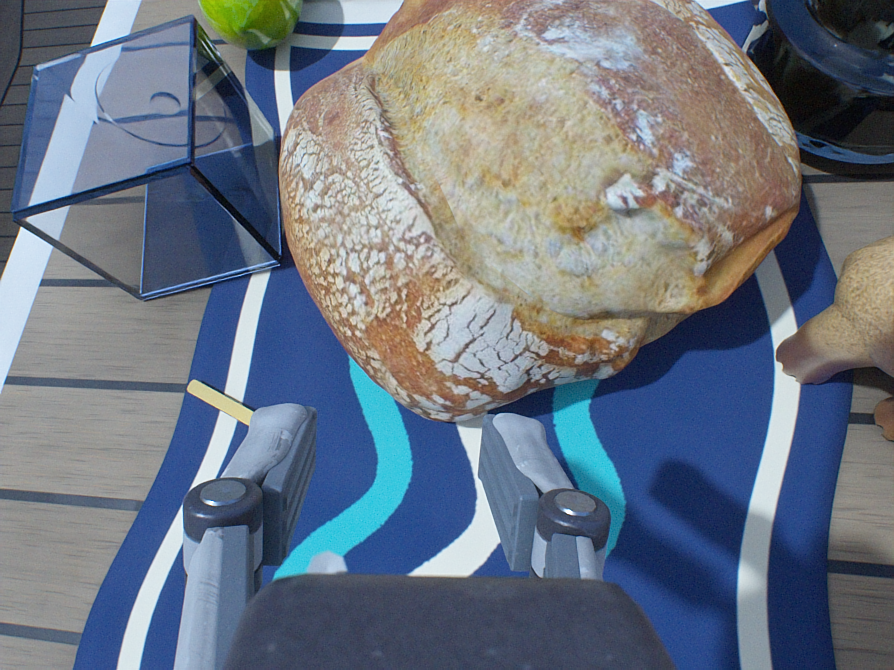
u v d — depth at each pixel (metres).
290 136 0.236
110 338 0.297
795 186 0.202
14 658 0.247
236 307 0.289
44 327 0.306
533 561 0.102
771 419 0.230
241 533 0.088
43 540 0.264
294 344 0.277
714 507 0.222
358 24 0.343
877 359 0.188
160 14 0.380
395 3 0.343
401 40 0.219
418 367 0.207
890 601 0.204
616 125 0.178
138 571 0.250
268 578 0.241
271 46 0.333
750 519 0.219
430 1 0.222
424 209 0.186
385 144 0.193
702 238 0.183
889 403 0.217
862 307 0.183
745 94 0.198
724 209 0.186
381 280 0.199
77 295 0.310
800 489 0.220
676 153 0.181
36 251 0.332
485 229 0.187
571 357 0.207
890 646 0.200
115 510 0.263
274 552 0.103
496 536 0.232
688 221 0.181
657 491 0.228
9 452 0.283
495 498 0.123
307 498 0.250
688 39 0.198
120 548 0.255
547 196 0.180
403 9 0.230
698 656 0.206
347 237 0.205
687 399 0.238
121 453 0.273
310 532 0.245
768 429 0.229
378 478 0.248
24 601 0.255
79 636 0.246
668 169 0.180
